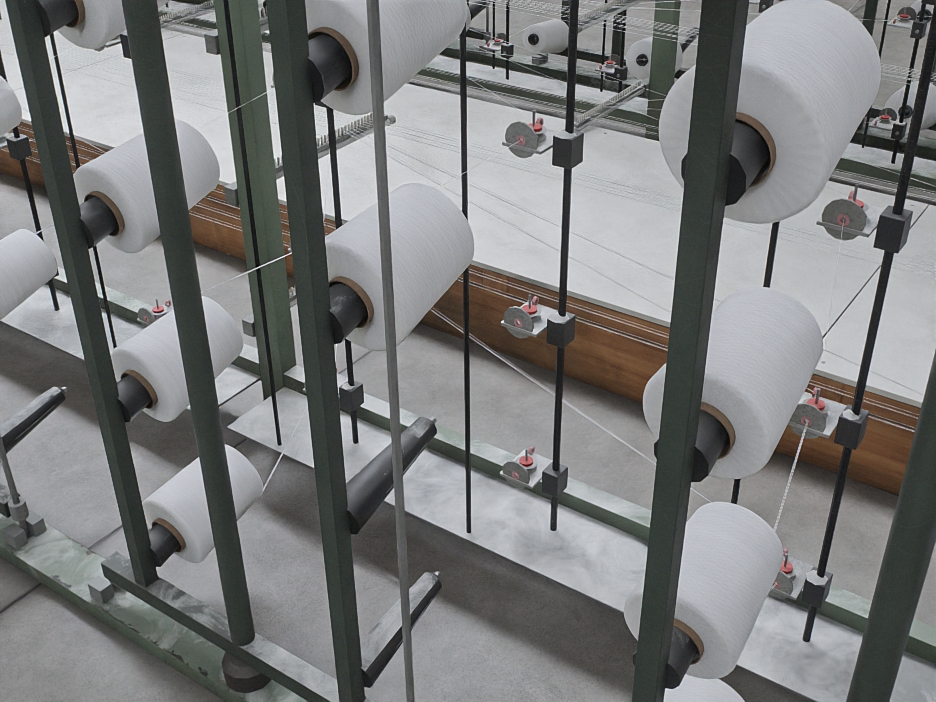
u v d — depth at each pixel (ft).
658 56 10.138
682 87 2.805
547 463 5.616
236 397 7.403
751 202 2.893
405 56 3.447
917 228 7.946
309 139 3.439
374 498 4.328
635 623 3.835
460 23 3.687
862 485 6.552
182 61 11.380
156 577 5.455
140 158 4.534
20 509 5.961
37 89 4.094
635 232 7.935
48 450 6.931
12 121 5.483
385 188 3.326
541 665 5.425
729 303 3.454
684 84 2.796
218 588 5.895
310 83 3.366
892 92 12.296
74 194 4.375
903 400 6.185
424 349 7.882
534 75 12.881
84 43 4.226
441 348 7.890
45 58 4.083
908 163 3.813
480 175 8.819
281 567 6.026
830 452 6.606
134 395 4.934
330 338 3.836
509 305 7.583
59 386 7.536
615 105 9.944
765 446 3.175
